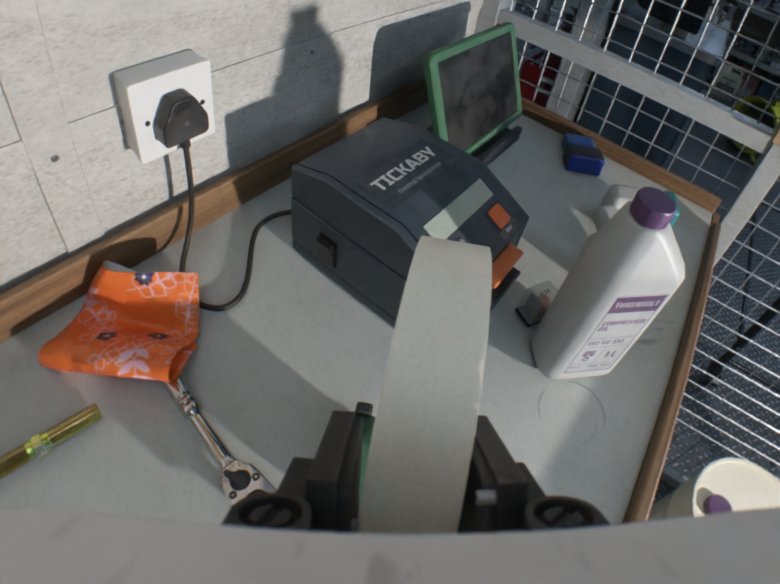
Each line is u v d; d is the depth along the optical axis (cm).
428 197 45.1
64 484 28.4
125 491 29.3
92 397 34.2
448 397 8.0
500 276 44.0
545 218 67.2
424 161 49.5
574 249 62.9
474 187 48.6
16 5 28.2
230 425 35.6
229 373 39.5
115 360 34.6
